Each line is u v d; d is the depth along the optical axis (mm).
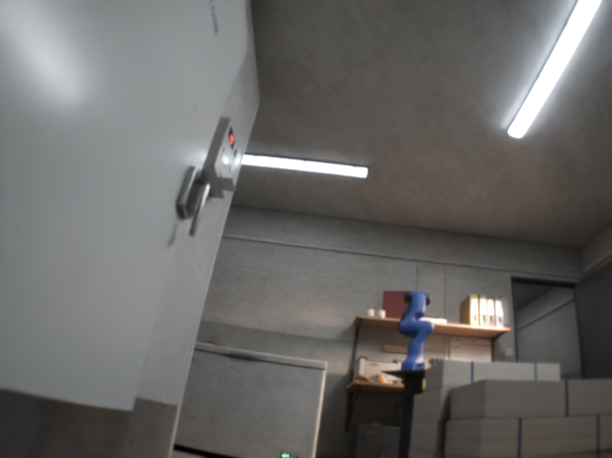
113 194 832
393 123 2872
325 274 3912
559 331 4770
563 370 4463
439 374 1775
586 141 2601
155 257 1110
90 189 737
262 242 4088
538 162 2938
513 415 1216
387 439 2756
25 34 468
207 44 1266
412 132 2922
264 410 2614
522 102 2438
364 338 3586
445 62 2295
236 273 3913
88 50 640
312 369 2767
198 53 1202
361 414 3233
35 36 491
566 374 4371
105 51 696
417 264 3963
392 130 2940
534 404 1230
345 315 3700
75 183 682
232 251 4035
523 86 2317
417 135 2942
